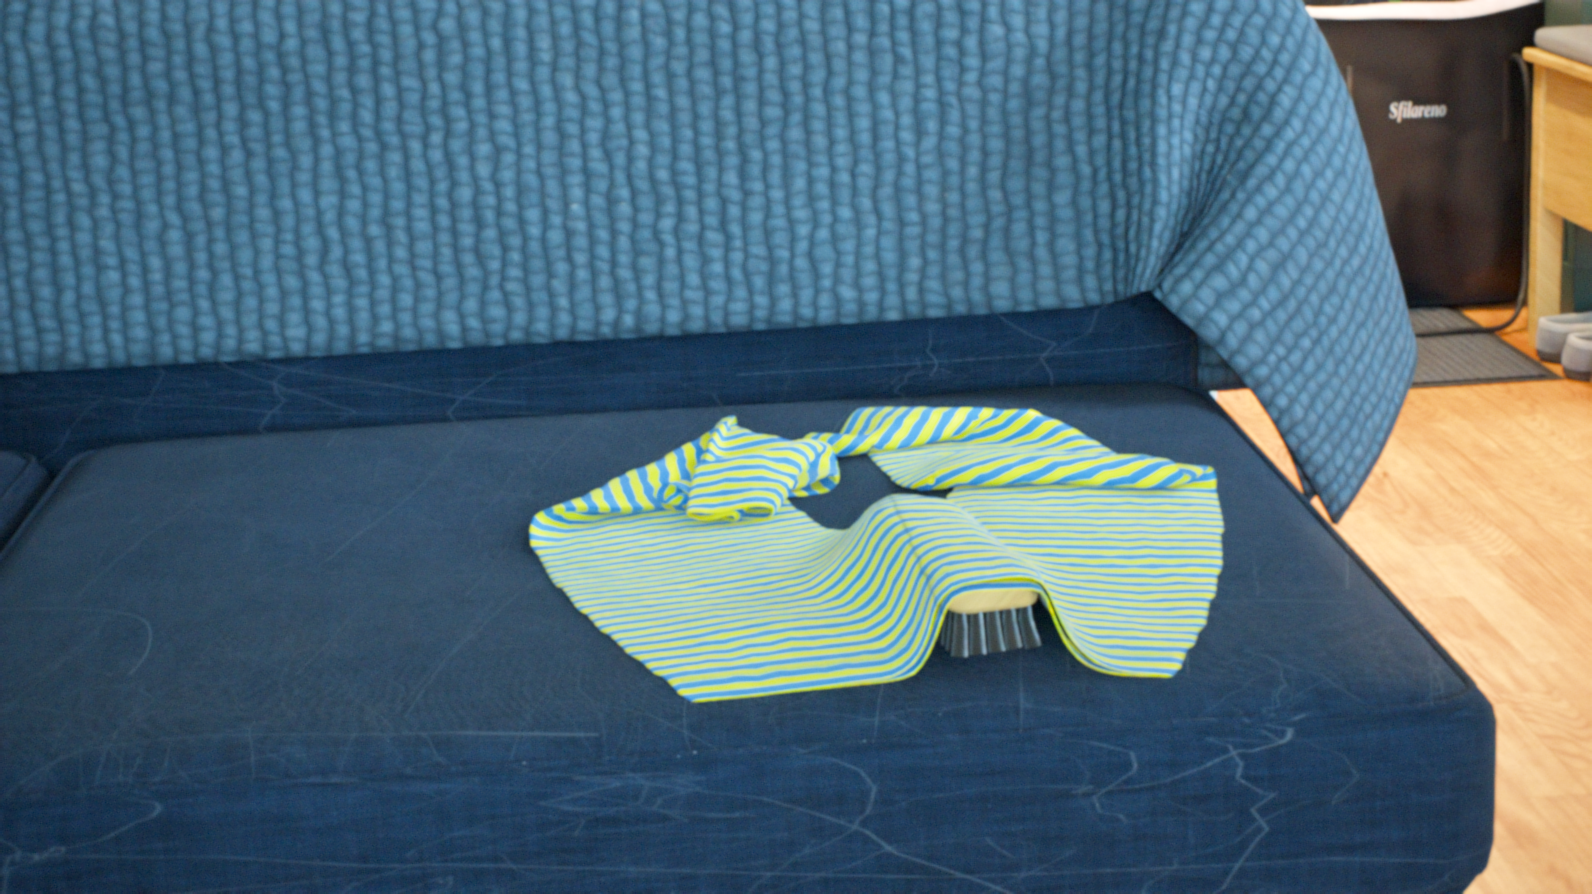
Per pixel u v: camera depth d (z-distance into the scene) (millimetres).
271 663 1394
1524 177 3920
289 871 1263
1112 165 1863
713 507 1594
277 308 1866
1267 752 1281
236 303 1863
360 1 1818
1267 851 1292
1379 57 3913
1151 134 1833
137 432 1909
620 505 1622
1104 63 1860
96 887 1259
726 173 1861
